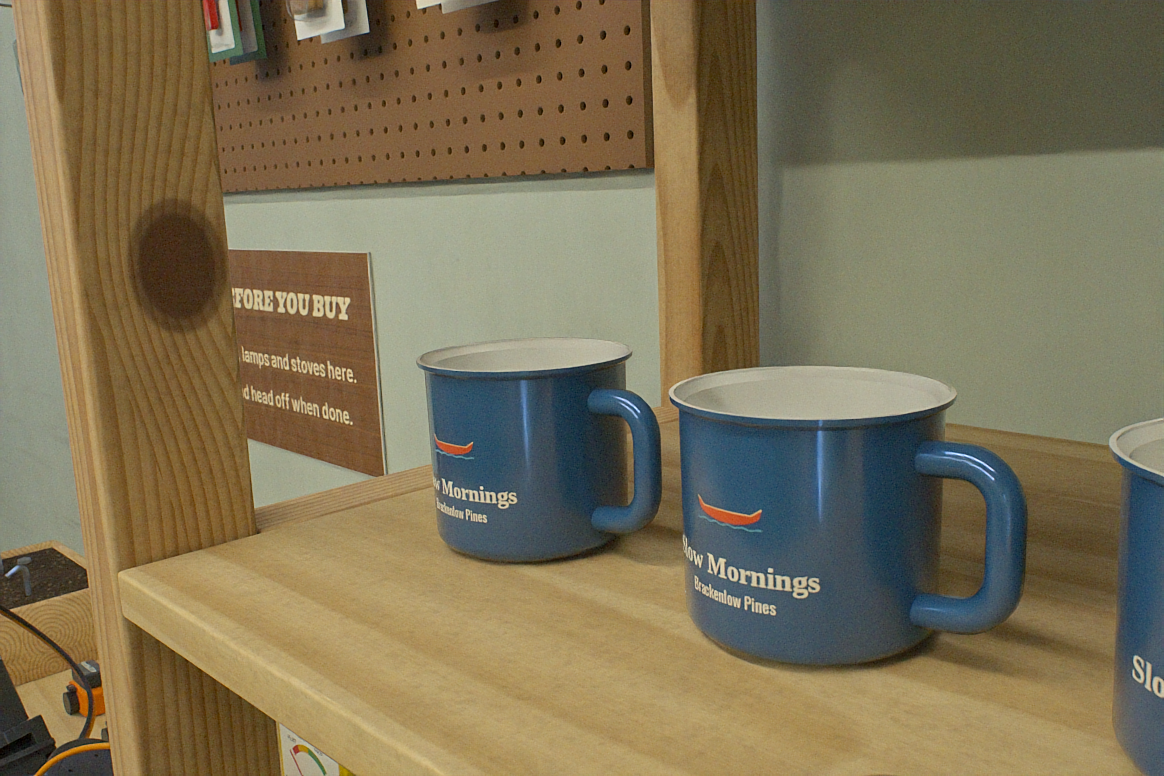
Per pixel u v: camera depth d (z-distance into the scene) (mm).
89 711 951
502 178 938
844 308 705
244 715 479
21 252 1969
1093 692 298
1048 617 349
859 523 304
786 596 311
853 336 703
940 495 324
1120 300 578
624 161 809
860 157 679
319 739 319
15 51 1820
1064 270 597
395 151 1026
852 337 704
